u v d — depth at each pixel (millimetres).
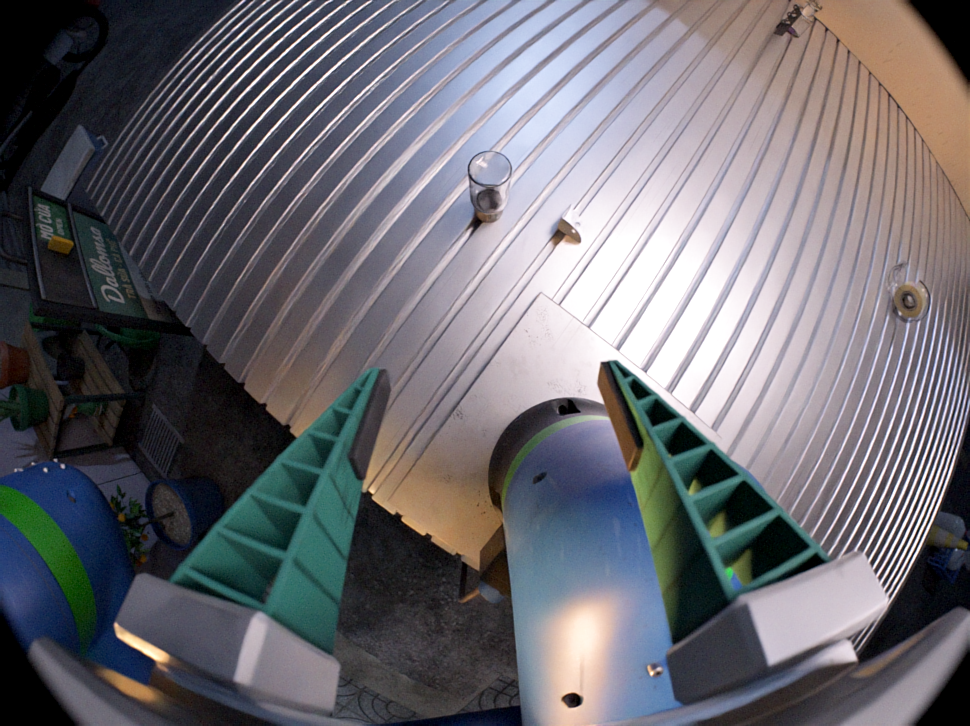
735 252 365
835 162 375
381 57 358
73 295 372
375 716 1155
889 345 372
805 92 377
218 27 353
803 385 365
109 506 171
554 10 366
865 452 373
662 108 368
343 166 355
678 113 367
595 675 104
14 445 578
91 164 842
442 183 357
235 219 350
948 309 382
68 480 136
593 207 361
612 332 359
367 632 1168
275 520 59
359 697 1156
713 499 56
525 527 161
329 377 351
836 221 372
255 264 362
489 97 361
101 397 899
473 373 355
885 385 371
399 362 353
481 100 360
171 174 348
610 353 348
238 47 354
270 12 356
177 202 350
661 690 94
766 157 370
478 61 361
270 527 60
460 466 343
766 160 370
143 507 1013
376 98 357
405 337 354
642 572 101
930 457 377
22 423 558
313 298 352
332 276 353
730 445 373
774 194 370
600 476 141
